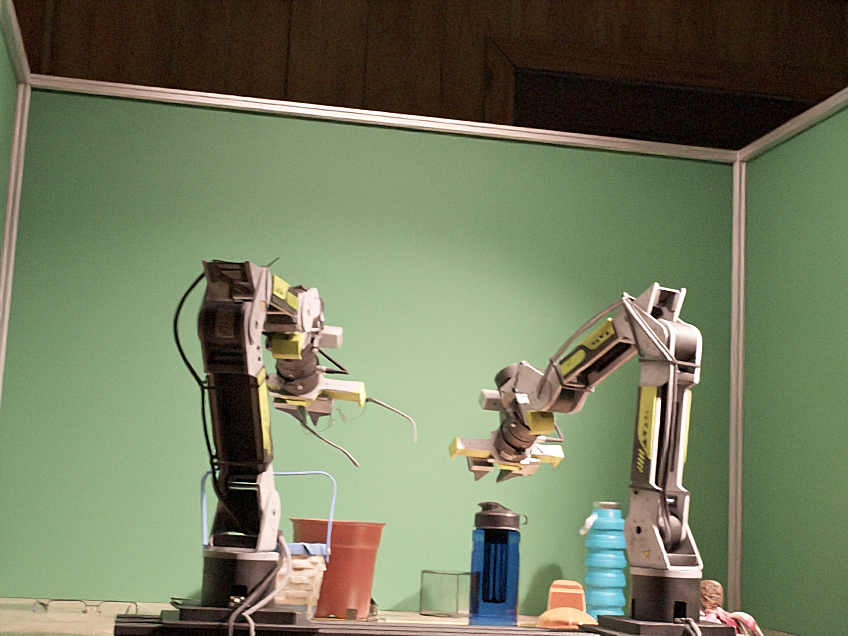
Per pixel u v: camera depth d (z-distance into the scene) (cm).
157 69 307.8
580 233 259.7
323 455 243.4
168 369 239.7
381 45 317.9
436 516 246.2
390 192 252.9
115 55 306.6
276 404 199.2
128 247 241.2
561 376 198.2
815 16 338.9
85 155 241.9
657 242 262.8
